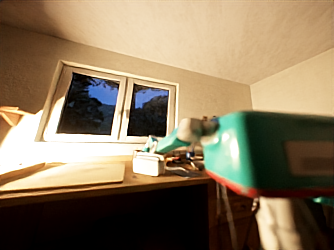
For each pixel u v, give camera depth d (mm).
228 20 993
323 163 287
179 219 984
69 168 767
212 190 718
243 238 720
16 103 989
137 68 1434
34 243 834
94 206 990
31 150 957
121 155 1146
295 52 1322
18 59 1058
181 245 796
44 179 553
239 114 317
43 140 1052
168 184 592
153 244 798
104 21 1027
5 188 447
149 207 1126
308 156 287
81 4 901
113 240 717
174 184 602
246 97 2002
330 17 949
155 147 615
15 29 1099
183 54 1395
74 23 1052
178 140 436
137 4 892
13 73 1025
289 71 1579
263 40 1177
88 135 1157
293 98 1505
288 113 327
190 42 1223
